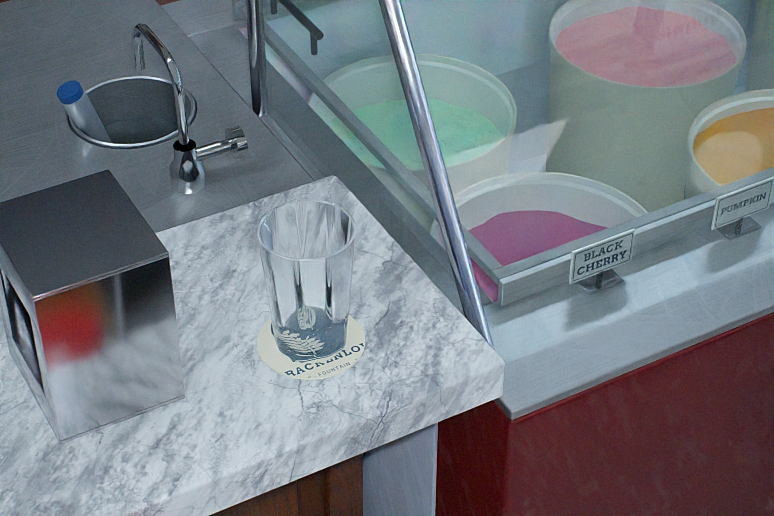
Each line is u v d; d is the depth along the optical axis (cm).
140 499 117.3
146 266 115.7
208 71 166.4
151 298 117.8
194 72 166.3
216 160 154.0
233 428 123.0
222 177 151.9
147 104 167.1
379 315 133.3
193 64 167.5
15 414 124.2
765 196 152.5
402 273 137.6
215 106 161.3
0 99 162.3
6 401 125.3
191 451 121.1
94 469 119.6
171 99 165.5
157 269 116.4
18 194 149.8
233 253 139.7
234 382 127.0
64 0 177.9
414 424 127.3
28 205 120.5
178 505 118.6
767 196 152.7
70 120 158.9
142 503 117.0
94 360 118.4
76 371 118.1
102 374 119.6
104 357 118.7
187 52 169.4
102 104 165.4
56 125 158.7
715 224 151.0
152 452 121.0
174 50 169.7
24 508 116.6
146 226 118.4
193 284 136.4
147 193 149.9
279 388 126.4
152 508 117.3
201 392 126.1
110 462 120.2
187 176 148.6
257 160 154.0
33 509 116.5
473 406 129.9
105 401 121.4
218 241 141.0
